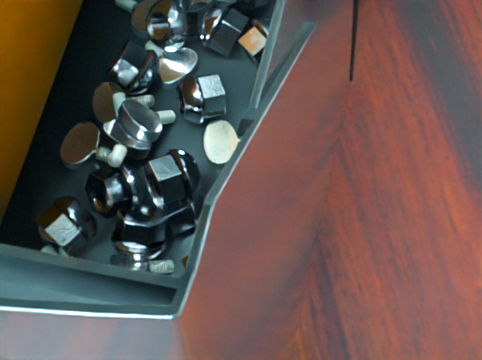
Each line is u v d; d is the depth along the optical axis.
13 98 0.408
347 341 0.468
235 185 0.231
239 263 0.258
